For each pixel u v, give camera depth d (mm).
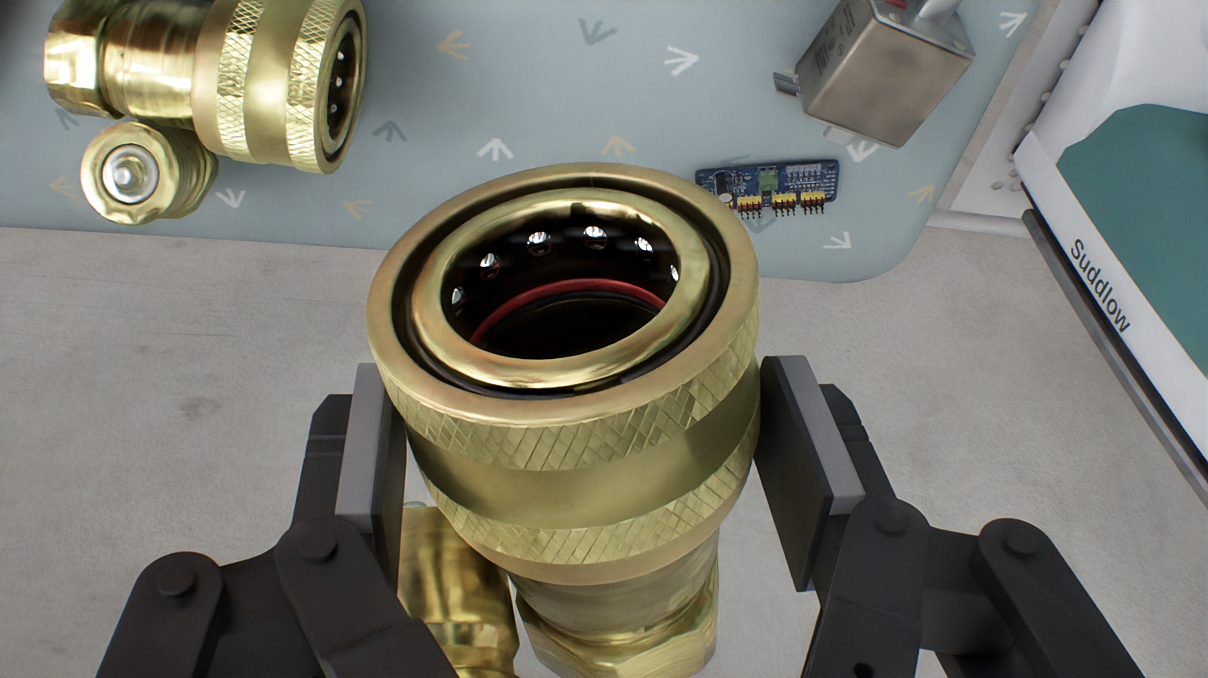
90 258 454
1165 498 455
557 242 169
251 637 116
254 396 422
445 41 348
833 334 490
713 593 199
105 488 383
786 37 351
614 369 133
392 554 139
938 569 131
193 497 388
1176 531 444
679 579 177
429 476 153
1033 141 404
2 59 339
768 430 165
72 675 333
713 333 135
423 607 174
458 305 158
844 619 111
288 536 122
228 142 303
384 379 142
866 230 439
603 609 174
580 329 183
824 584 141
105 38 295
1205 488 302
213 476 395
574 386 132
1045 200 392
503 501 142
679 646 194
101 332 429
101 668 101
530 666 367
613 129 387
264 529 385
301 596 114
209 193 408
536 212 164
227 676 118
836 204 425
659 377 130
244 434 410
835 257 454
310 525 124
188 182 336
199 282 455
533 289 175
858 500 138
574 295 178
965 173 584
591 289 177
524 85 367
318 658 110
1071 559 427
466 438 132
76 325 429
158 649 105
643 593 173
